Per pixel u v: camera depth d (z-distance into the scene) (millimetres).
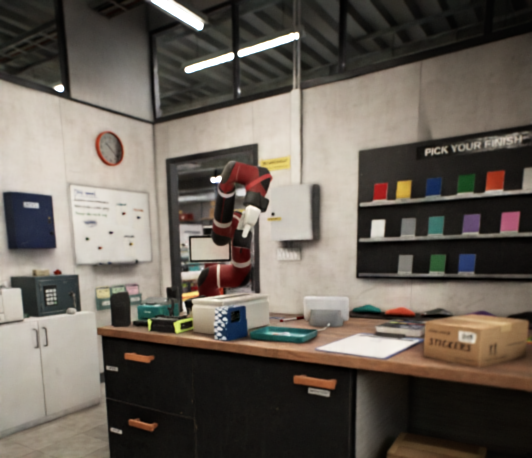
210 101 7727
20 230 3555
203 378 1676
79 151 4062
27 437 3170
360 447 1437
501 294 3212
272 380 1509
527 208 3046
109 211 4355
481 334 1164
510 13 5261
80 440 3095
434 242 3388
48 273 3602
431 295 3468
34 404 3334
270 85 7078
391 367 1261
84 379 3671
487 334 1178
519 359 1255
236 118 4186
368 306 3578
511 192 3042
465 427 1792
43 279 3484
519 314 3050
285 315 2170
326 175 3790
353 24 5352
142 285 4786
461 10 5058
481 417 1754
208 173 15324
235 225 2345
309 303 1862
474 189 3198
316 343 1519
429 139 3325
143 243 4736
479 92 3118
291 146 3881
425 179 3362
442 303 3433
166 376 1781
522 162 3027
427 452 1456
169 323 1764
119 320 1935
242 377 1576
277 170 4032
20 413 3252
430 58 3251
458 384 1782
